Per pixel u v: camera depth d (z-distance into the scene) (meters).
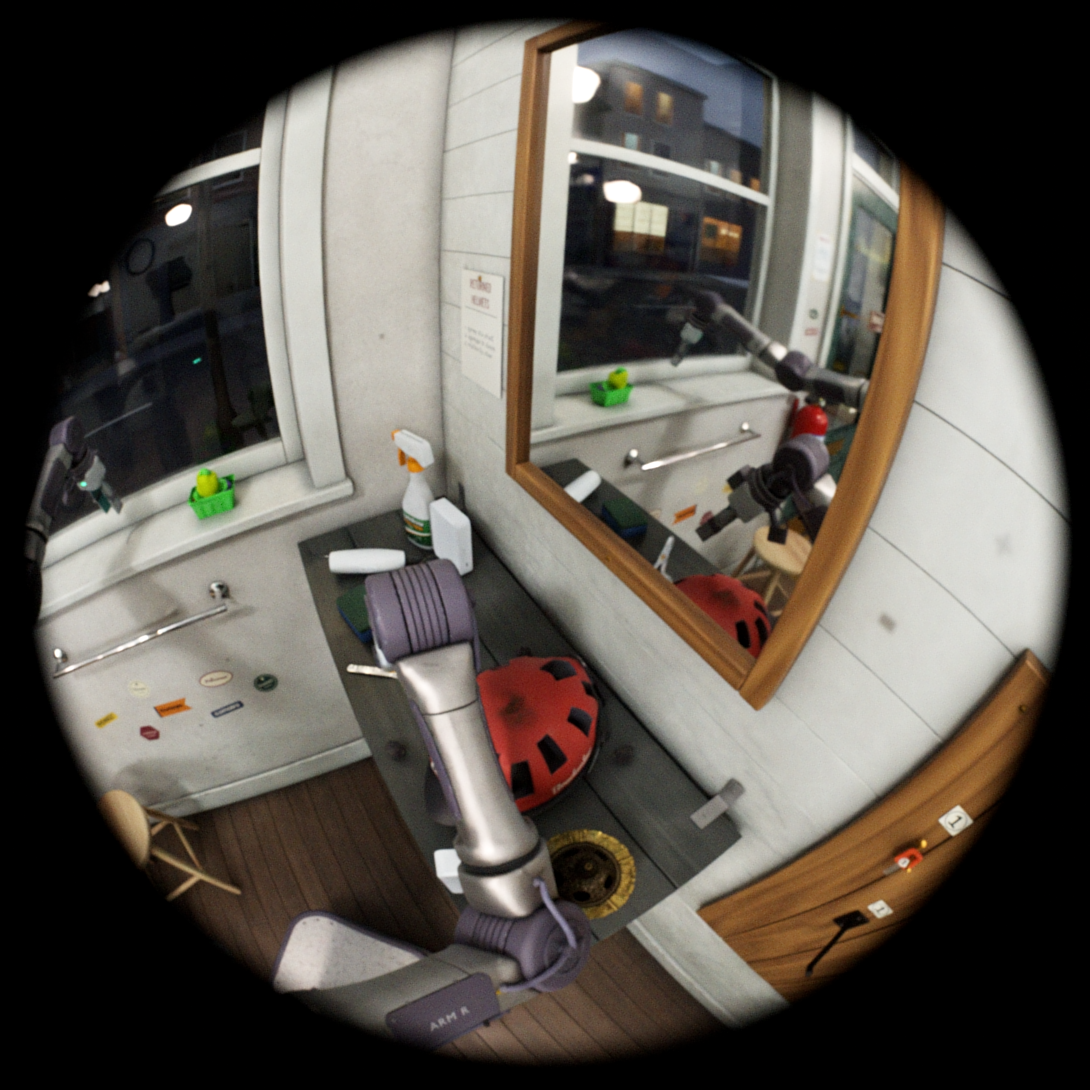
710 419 0.402
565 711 0.550
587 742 0.561
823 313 0.269
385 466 0.990
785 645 0.382
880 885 0.301
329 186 0.577
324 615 0.780
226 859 1.048
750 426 0.367
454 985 0.209
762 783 0.483
